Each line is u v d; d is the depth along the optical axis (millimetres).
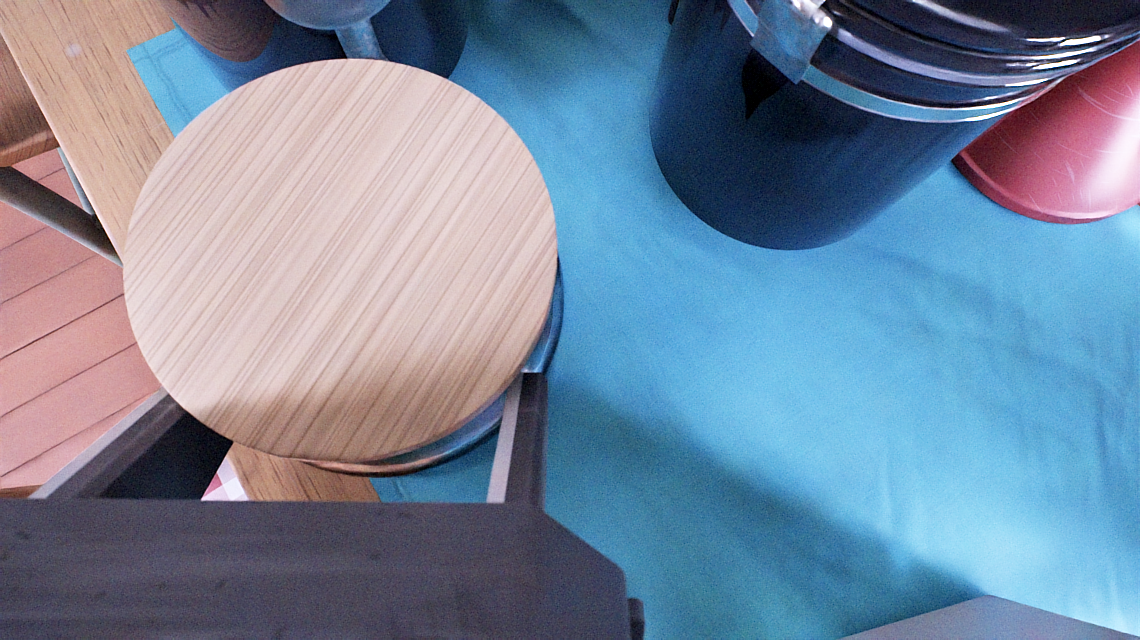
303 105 149
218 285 138
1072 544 261
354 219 144
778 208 238
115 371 994
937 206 291
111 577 83
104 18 288
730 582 250
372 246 142
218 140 146
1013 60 145
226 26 210
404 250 143
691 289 275
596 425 260
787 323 274
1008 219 291
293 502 95
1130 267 289
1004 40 137
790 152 204
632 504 254
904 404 270
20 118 602
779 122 195
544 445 138
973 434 269
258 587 82
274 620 78
